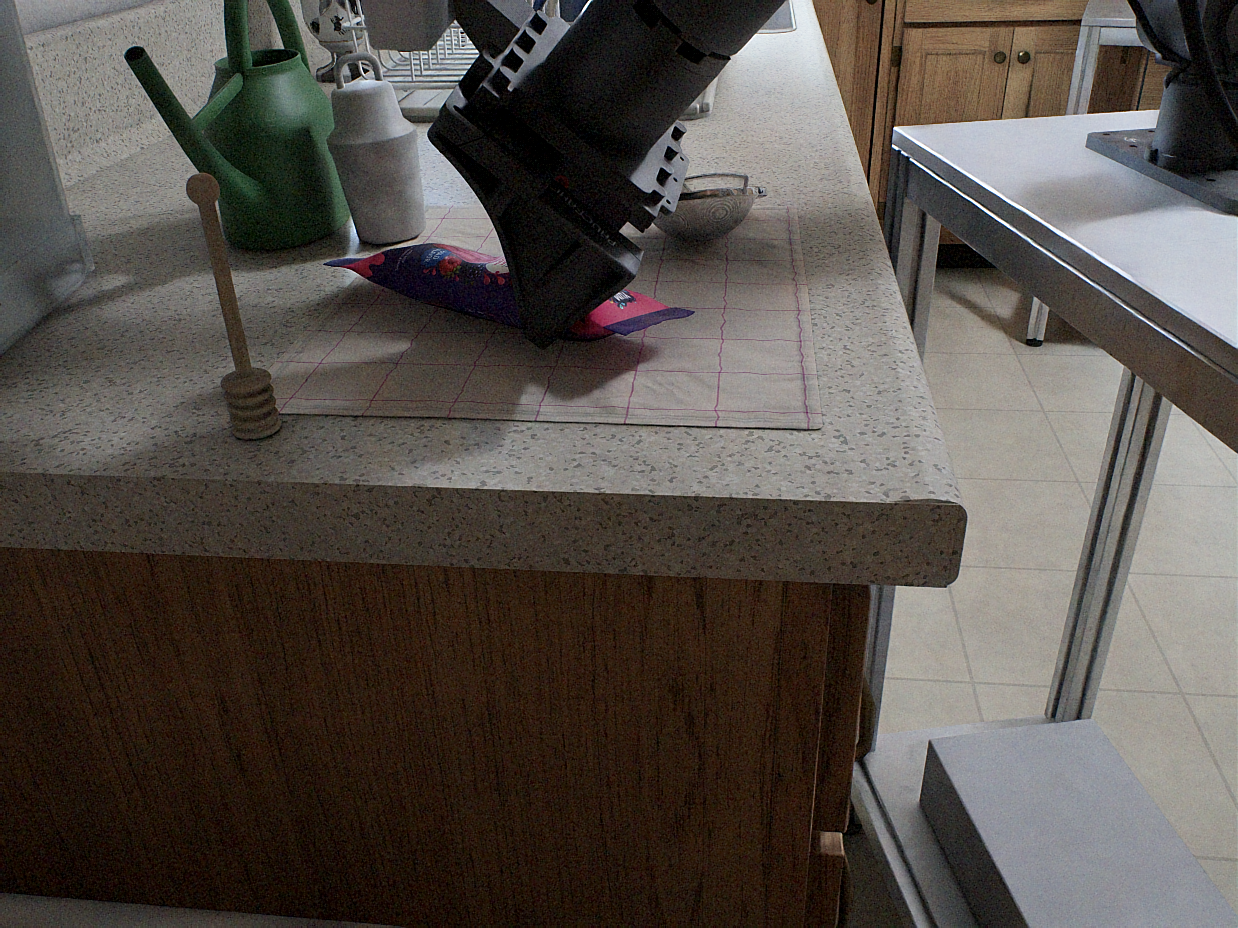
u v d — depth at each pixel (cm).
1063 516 200.7
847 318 54.3
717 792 48.1
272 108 63.2
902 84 283.2
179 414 47.3
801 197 72.8
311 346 53.2
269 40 117.0
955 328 278.2
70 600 46.7
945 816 115.9
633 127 42.5
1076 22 272.7
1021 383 249.4
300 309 57.7
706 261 62.1
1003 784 112.7
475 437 44.6
